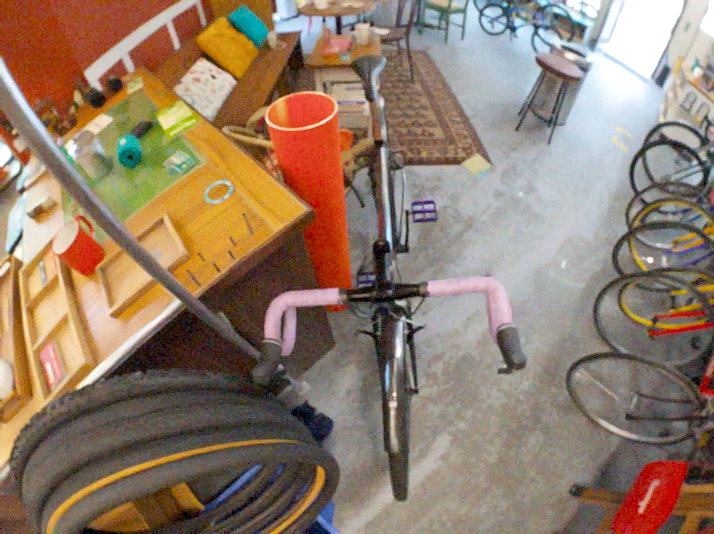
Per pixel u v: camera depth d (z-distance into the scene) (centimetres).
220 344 66.9
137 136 70.8
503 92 248.4
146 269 32.7
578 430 110.9
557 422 114.3
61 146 61.4
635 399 84.9
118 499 25.6
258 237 52.5
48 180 68.3
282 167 70.8
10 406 32.4
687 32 225.3
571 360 128.3
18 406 33.6
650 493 53.4
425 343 137.1
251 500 97.9
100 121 82.1
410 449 114.2
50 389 35.8
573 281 149.8
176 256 48.5
